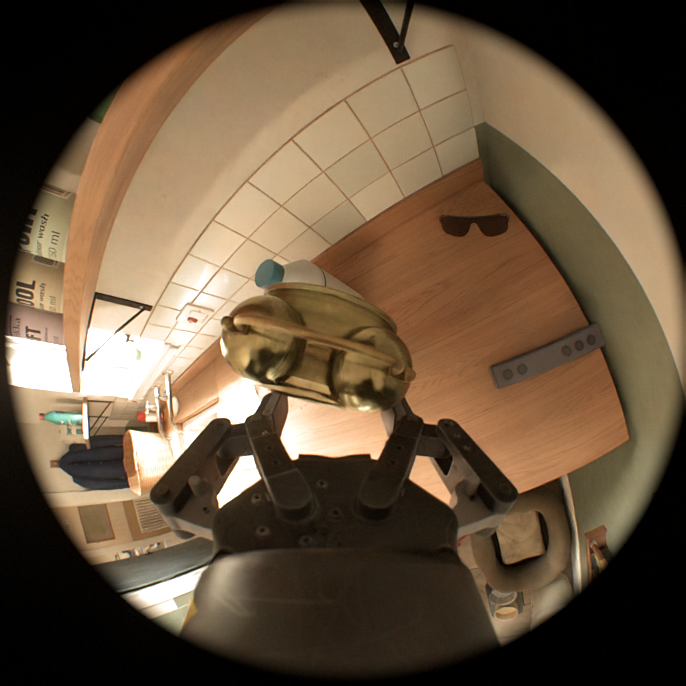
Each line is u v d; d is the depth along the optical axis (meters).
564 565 0.515
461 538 0.984
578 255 0.276
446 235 0.460
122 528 1.703
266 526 0.055
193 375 0.916
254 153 0.277
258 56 0.144
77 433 0.730
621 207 0.135
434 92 0.231
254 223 0.396
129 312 0.455
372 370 0.108
